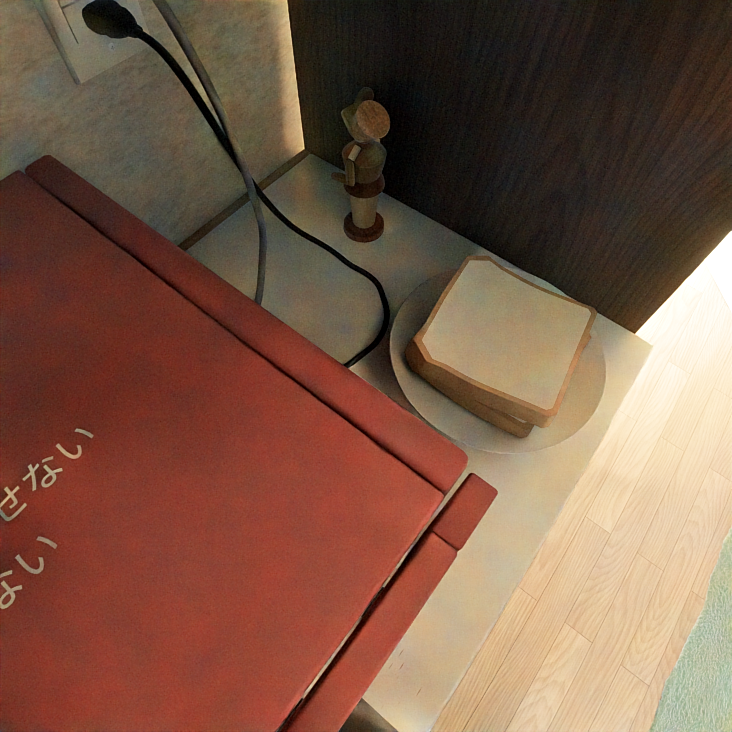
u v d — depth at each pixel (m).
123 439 0.167
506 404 0.358
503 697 1.036
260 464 0.163
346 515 0.155
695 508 1.237
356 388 0.177
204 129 0.450
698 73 0.271
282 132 0.539
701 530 1.210
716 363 1.453
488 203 0.449
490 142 0.399
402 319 0.426
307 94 0.499
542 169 0.386
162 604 0.142
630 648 1.081
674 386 1.414
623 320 0.442
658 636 1.092
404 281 0.472
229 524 0.153
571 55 0.310
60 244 0.212
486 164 0.418
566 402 0.393
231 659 0.135
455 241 0.498
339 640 0.138
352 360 0.422
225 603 0.142
